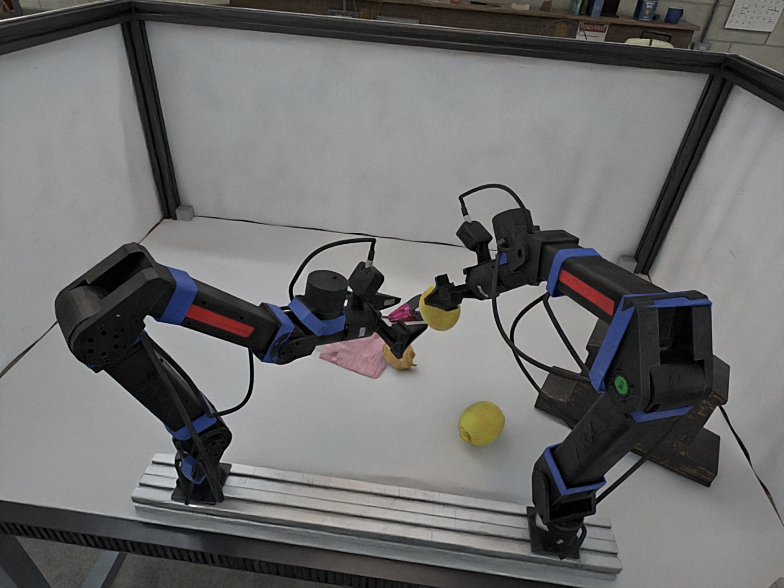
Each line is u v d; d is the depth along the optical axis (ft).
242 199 4.953
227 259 4.489
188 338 3.628
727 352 3.431
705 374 1.629
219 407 3.141
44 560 5.136
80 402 3.101
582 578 2.445
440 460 2.936
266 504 2.530
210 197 4.973
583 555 2.404
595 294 1.852
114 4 3.683
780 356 2.942
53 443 2.855
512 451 3.021
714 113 3.861
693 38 10.838
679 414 1.704
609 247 4.775
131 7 3.879
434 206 4.755
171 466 2.666
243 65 4.201
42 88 3.303
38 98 3.286
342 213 4.894
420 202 4.730
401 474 2.843
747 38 10.710
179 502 2.484
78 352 1.656
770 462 2.906
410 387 3.386
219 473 2.531
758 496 2.883
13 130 3.105
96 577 4.368
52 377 3.248
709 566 2.535
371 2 10.550
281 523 2.477
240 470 2.649
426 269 4.575
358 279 2.550
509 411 3.274
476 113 4.212
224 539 2.491
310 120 4.413
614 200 4.518
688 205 4.169
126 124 4.256
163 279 1.721
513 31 10.538
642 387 1.576
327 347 3.573
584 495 2.259
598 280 1.828
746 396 3.198
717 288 3.671
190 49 4.179
